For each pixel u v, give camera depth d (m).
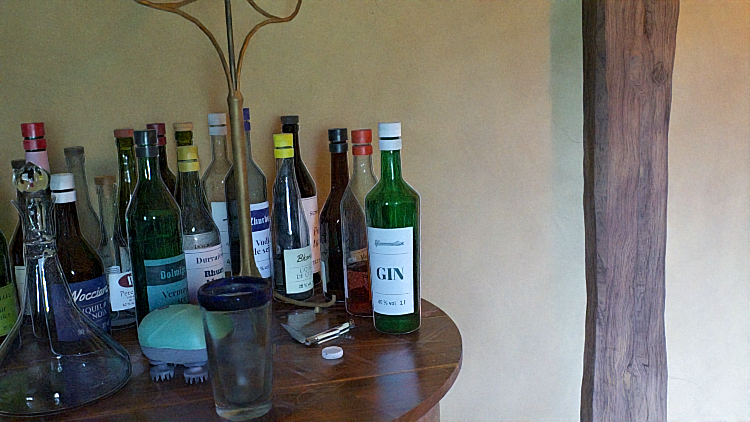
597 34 1.572
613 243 1.660
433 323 1.173
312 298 1.332
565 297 1.736
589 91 1.628
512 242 1.680
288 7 1.479
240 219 1.149
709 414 1.889
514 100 1.624
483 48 1.587
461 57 1.579
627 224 1.656
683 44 1.696
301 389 0.951
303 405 0.905
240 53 1.137
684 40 1.695
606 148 1.611
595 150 1.628
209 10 1.445
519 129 1.638
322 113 1.531
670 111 1.654
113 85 1.428
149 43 1.430
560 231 1.704
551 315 1.735
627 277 1.691
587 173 1.675
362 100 1.545
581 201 1.703
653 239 1.686
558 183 1.682
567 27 1.624
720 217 1.798
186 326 0.971
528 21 1.600
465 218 1.644
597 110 1.608
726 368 1.878
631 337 1.725
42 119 1.409
